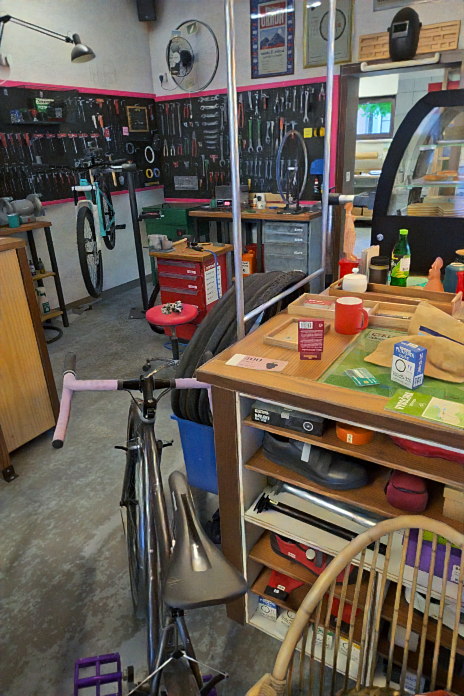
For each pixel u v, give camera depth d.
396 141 1.796
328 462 1.184
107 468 2.358
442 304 1.475
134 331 4.123
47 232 3.946
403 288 1.659
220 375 1.169
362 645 1.010
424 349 1.038
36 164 3.426
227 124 4.782
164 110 5.109
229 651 1.477
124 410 2.877
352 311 1.336
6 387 2.338
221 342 1.562
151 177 5.237
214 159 4.964
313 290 4.563
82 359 3.615
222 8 4.408
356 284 1.654
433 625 1.188
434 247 1.862
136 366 3.454
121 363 3.515
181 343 3.822
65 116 3.863
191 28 4.559
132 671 0.989
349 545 0.918
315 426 1.138
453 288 1.667
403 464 1.034
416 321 1.282
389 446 1.097
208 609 1.614
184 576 0.613
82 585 1.727
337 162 4.354
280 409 1.191
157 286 3.708
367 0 3.783
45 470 2.366
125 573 1.767
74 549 1.885
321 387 1.088
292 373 1.161
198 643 1.505
